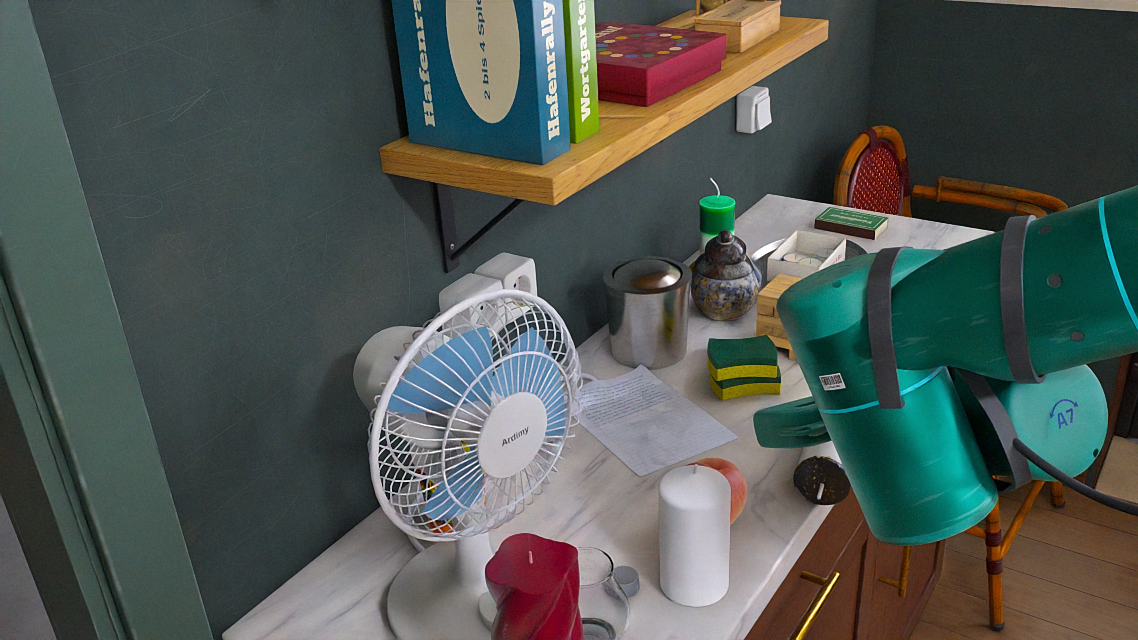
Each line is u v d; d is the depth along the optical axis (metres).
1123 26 2.071
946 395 0.770
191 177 0.908
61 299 0.761
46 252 0.743
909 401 0.758
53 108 0.724
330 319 1.091
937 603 2.225
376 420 0.850
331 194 1.053
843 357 0.761
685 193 1.723
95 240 0.774
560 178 0.993
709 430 1.324
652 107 1.161
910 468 0.765
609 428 1.340
